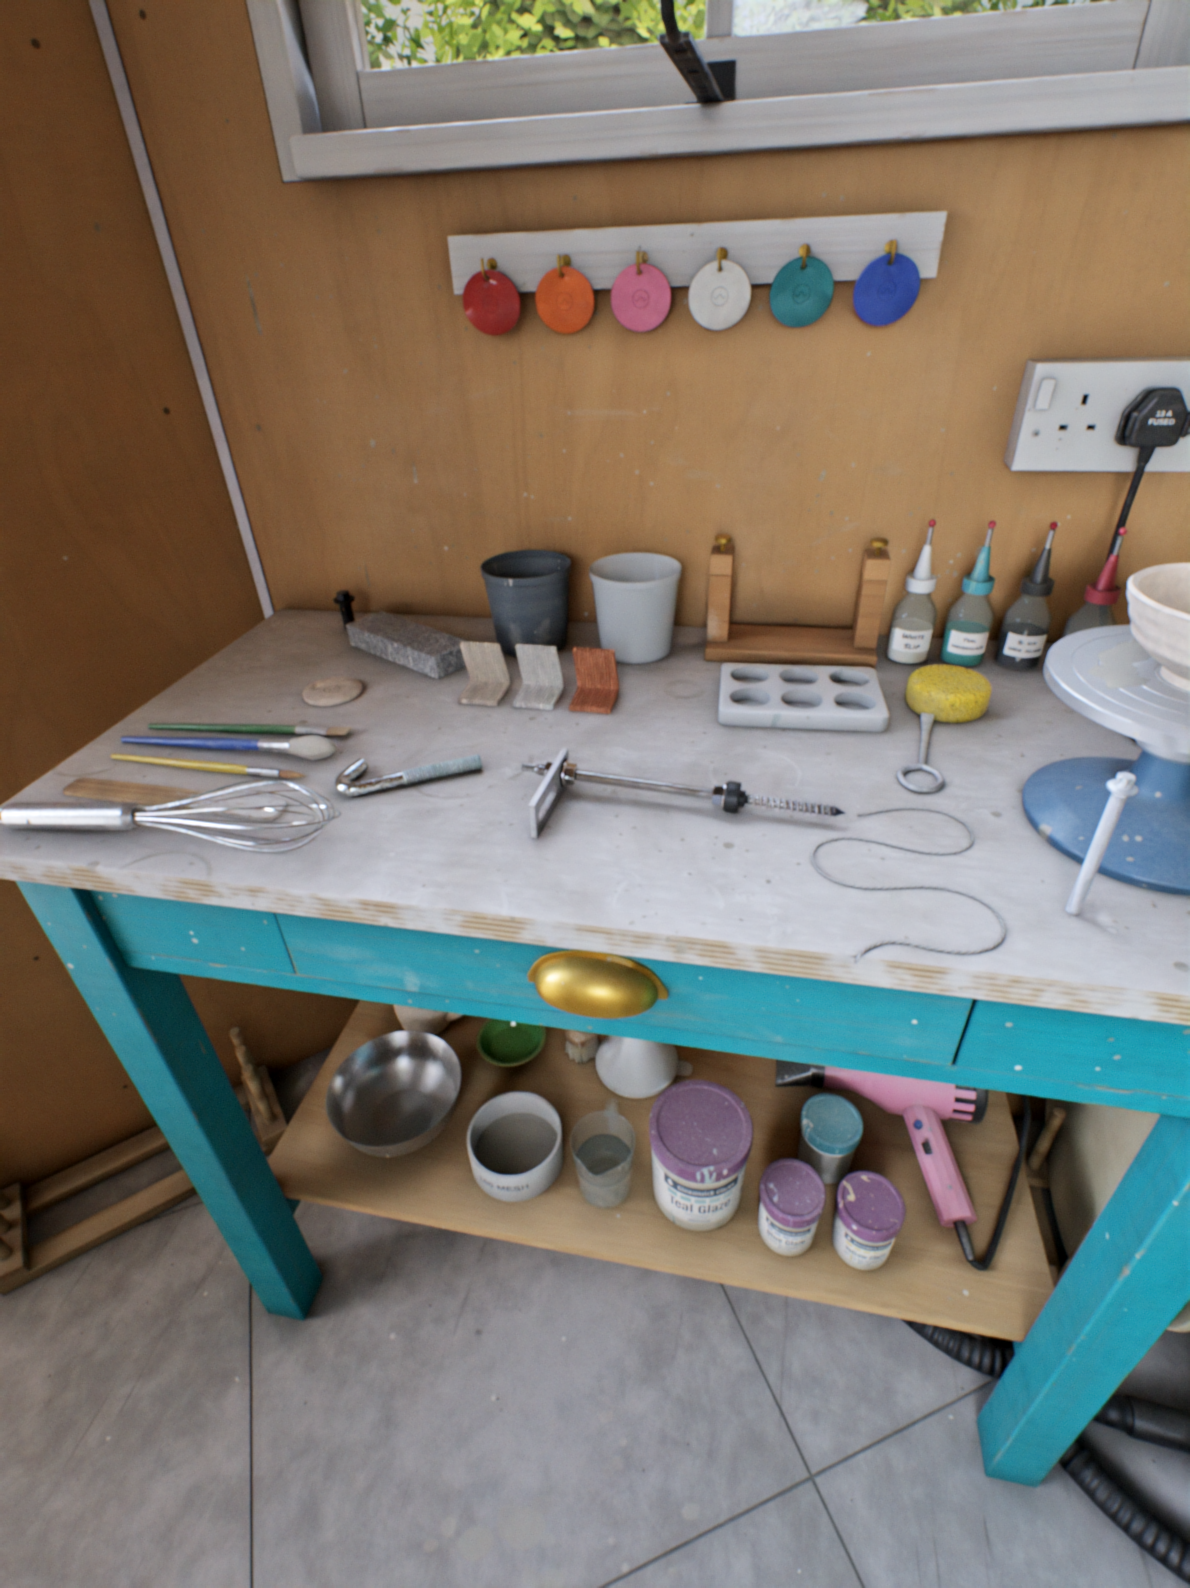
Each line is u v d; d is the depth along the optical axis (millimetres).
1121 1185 645
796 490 804
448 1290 1073
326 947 615
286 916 603
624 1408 956
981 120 603
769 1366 986
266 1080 1314
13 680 896
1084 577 795
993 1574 826
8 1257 1090
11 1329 1052
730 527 837
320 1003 1356
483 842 580
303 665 850
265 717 755
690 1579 831
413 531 911
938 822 580
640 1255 895
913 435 756
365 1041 1155
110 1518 888
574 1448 925
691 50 468
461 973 599
